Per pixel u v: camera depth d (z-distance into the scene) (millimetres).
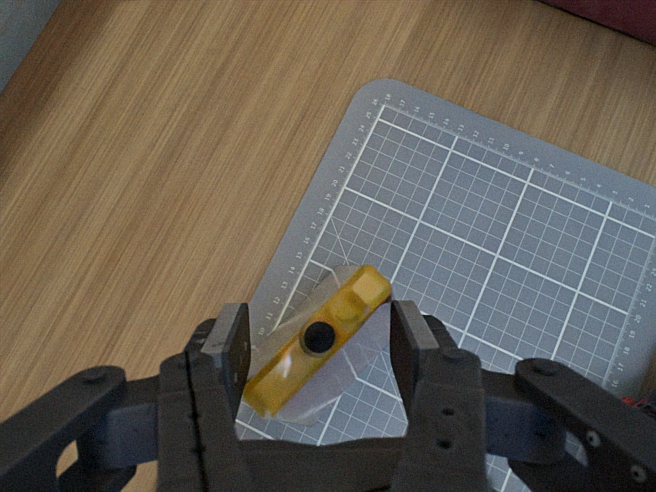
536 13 328
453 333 285
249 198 307
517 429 105
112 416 103
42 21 331
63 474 106
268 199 306
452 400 87
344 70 323
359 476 77
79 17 335
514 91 317
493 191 301
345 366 188
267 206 306
